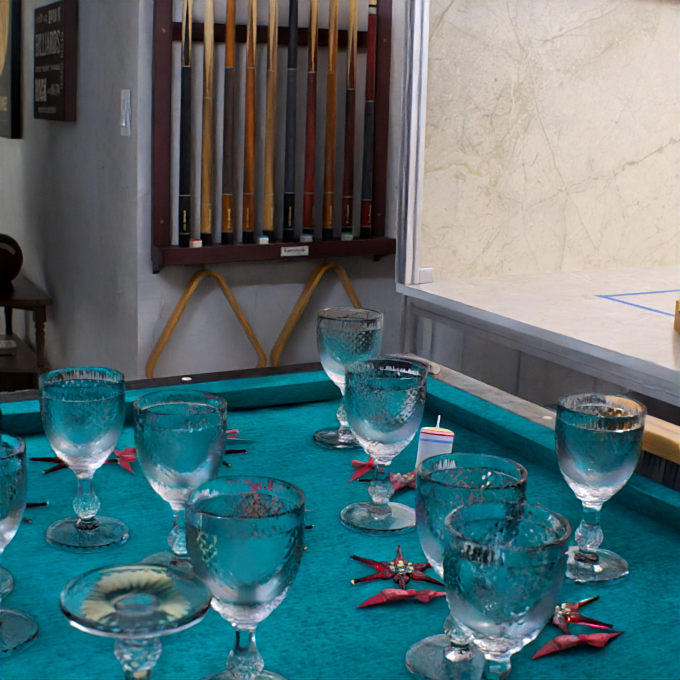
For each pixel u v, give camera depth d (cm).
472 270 271.5
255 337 278.3
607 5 275.3
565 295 251.0
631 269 294.2
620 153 287.6
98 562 104.4
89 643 88.5
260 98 270.6
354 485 128.0
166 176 261.1
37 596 96.4
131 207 265.9
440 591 100.7
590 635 90.0
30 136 361.9
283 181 278.5
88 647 87.8
